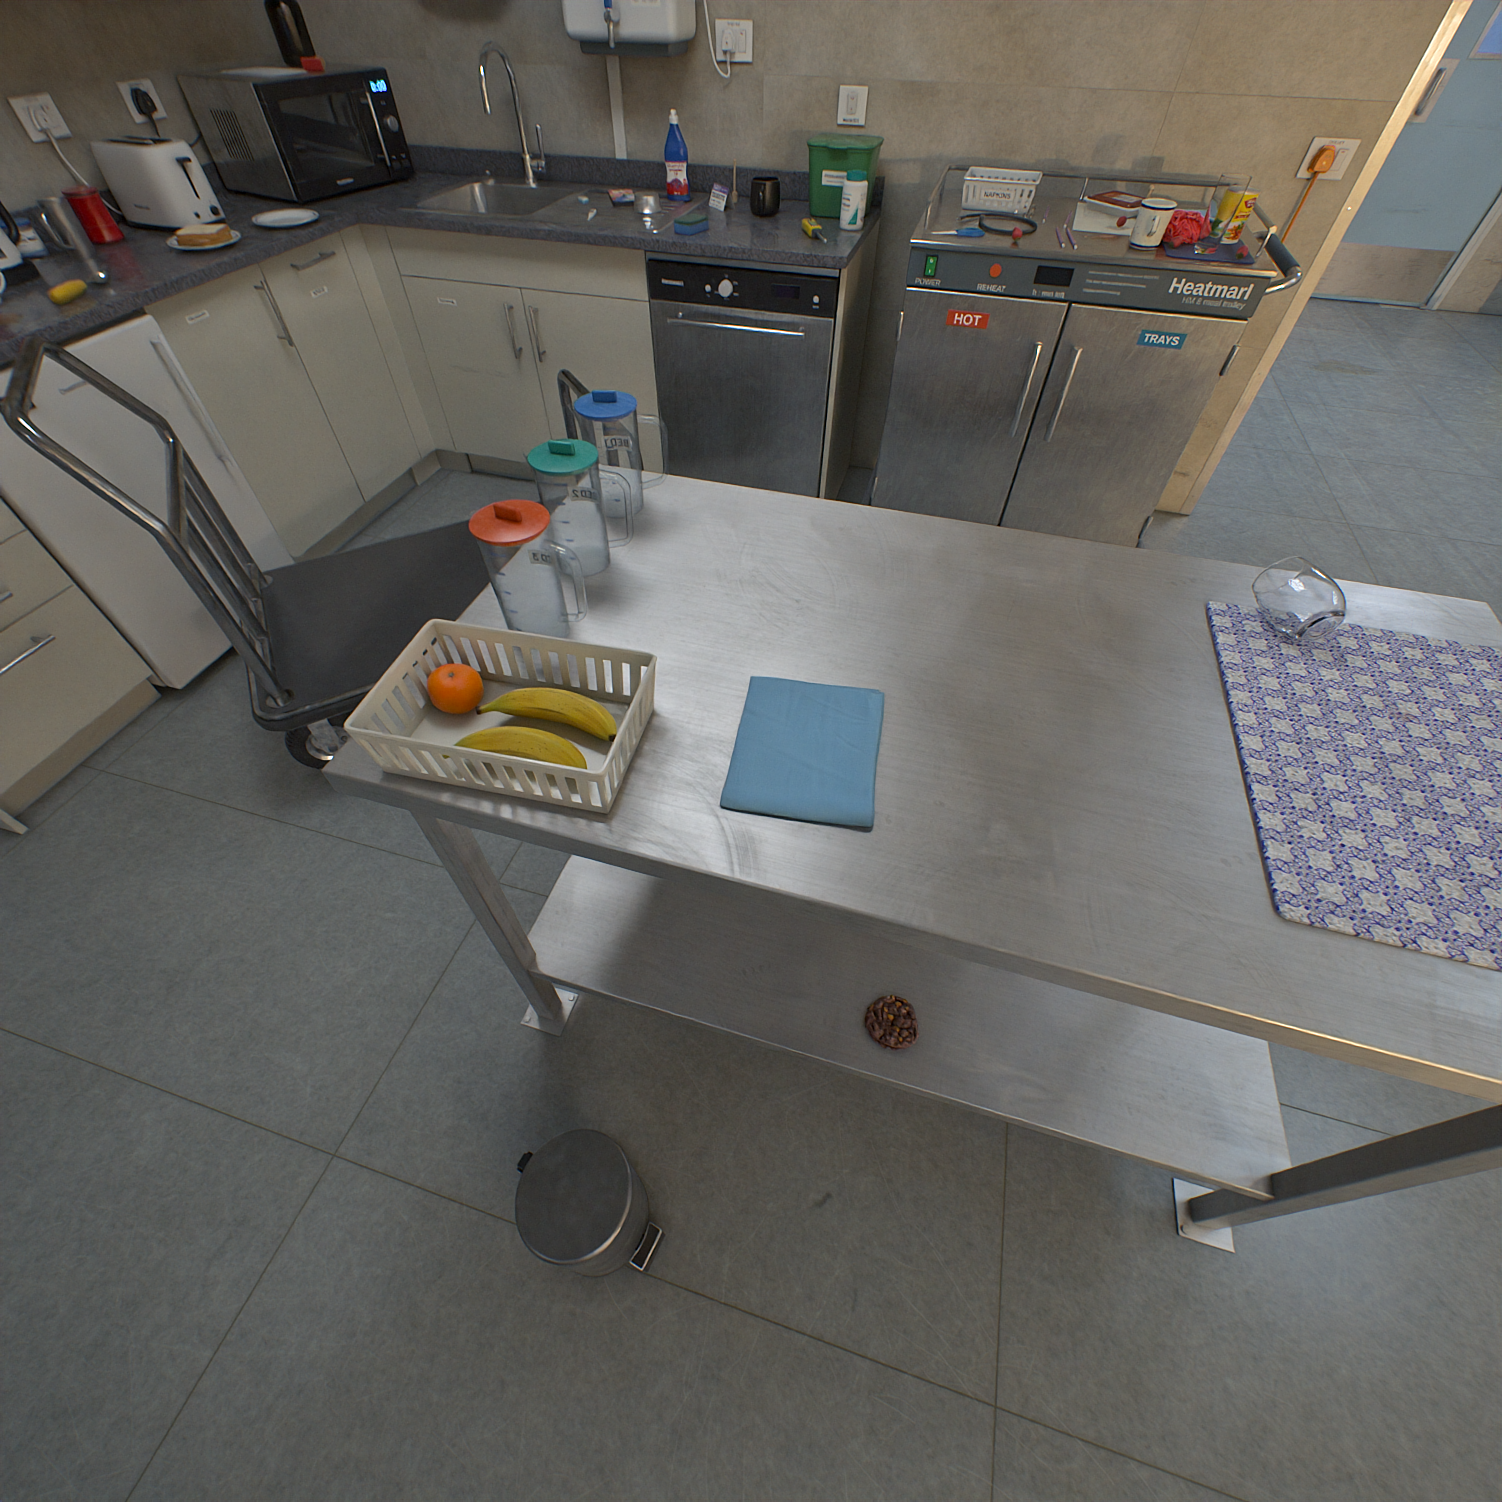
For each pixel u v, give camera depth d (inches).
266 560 85.42
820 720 32.21
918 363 77.73
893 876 27.06
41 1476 39.41
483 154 98.26
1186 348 69.78
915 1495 39.16
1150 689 34.04
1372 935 25.40
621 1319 44.10
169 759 74.14
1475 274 164.75
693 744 31.49
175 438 63.40
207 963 59.33
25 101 72.70
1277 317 87.29
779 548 41.85
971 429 81.28
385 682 29.58
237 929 61.39
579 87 90.25
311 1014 56.55
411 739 27.23
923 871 27.22
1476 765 30.78
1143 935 25.50
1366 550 101.74
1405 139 152.78
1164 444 76.68
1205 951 25.11
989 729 32.22
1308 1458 40.22
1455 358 150.65
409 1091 52.80
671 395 93.29
